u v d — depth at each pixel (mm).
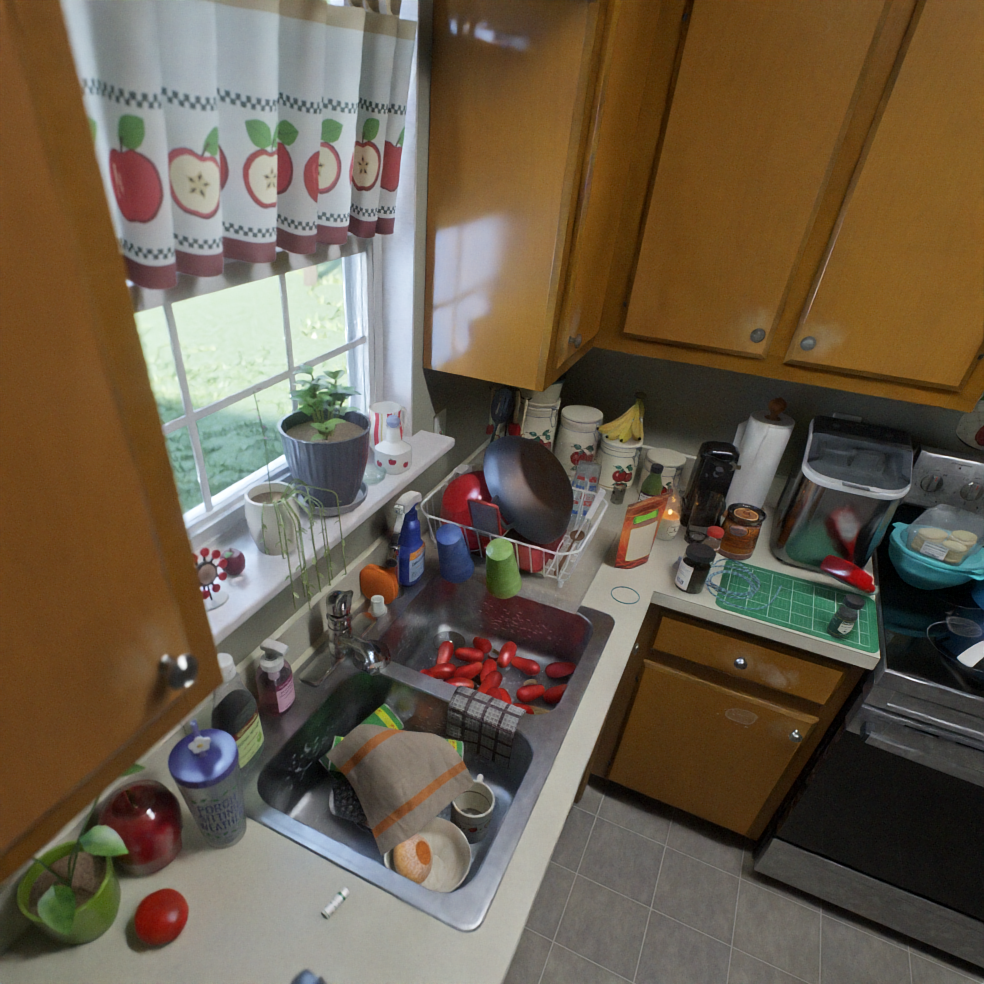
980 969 1779
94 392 410
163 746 1045
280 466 1285
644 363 1937
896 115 1192
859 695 1503
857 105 1222
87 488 427
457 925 923
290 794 1241
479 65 1128
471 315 1379
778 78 1237
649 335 1589
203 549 975
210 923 915
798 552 1669
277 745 1168
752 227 1380
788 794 1806
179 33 704
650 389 1970
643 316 1572
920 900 1690
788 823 1752
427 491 1758
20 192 336
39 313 364
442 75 1162
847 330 1401
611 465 1964
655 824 2101
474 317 1379
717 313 1497
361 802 1184
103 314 420
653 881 1945
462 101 1170
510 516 1502
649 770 1970
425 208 1300
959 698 1352
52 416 390
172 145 775
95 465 427
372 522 1519
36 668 434
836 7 1154
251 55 799
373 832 1156
